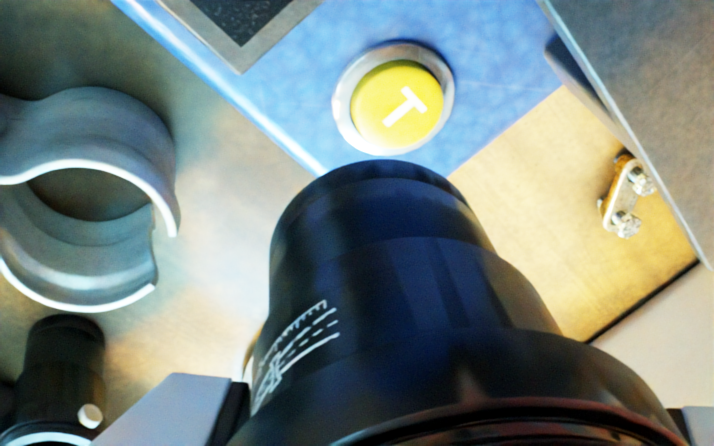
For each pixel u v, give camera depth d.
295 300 0.072
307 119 0.184
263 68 0.172
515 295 0.068
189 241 0.259
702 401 0.291
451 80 0.184
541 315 0.068
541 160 0.274
